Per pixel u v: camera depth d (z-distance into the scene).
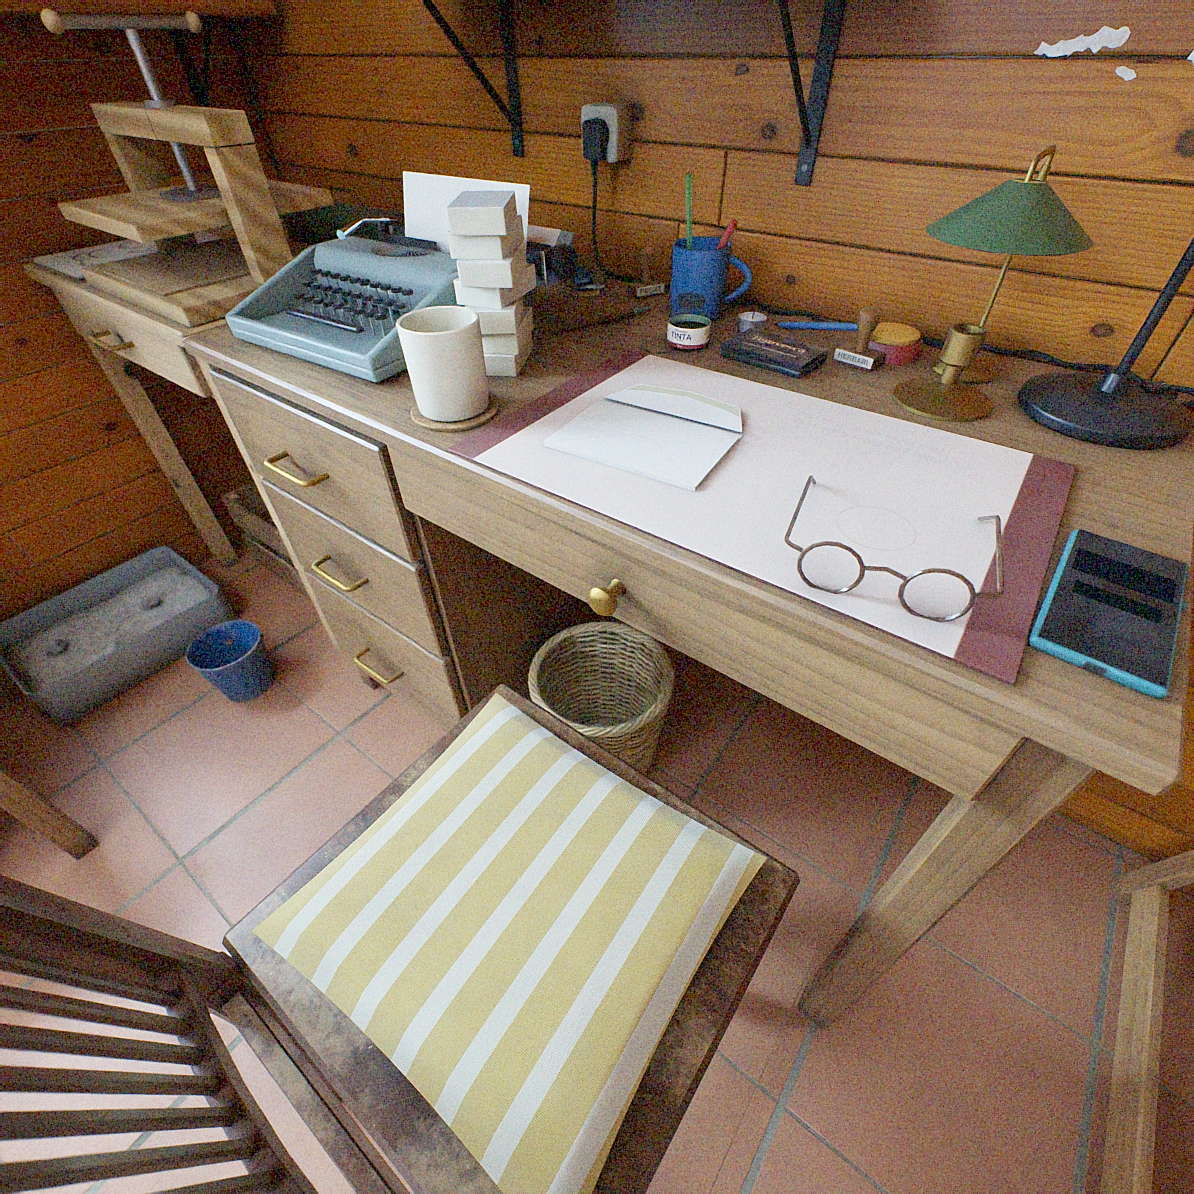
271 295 0.806
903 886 0.560
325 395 0.678
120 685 1.313
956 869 0.503
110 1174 0.294
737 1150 0.772
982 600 0.416
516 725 0.687
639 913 0.532
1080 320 0.697
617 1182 0.438
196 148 1.288
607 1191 0.435
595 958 0.506
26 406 1.239
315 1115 0.482
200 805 1.130
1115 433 0.565
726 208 0.863
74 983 0.381
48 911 0.380
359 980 0.501
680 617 0.513
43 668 1.321
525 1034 0.468
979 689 0.367
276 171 1.424
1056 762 0.389
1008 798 0.429
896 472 0.539
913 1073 0.828
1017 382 0.683
